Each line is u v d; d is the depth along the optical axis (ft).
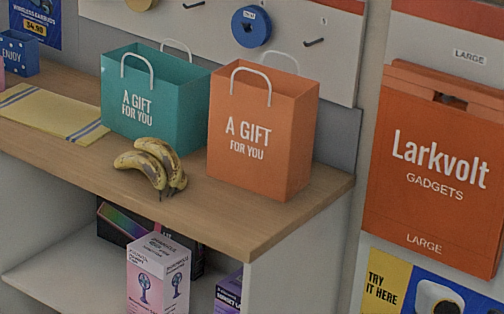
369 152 6.943
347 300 7.570
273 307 6.660
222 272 8.204
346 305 7.595
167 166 6.592
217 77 6.523
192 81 6.894
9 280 7.930
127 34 7.891
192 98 6.964
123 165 6.778
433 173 6.364
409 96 6.262
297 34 6.858
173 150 6.669
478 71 6.139
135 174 6.848
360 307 7.424
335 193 6.855
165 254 7.222
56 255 8.263
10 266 8.038
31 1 8.430
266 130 6.473
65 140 7.231
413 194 6.516
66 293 7.801
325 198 6.744
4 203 7.731
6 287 8.082
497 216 6.197
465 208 6.316
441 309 6.976
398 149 6.458
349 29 6.590
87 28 8.141
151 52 7.400
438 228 6.496
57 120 7.497
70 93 7.967
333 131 7.018
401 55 6.425
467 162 6.185
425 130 6.283
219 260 8.197
